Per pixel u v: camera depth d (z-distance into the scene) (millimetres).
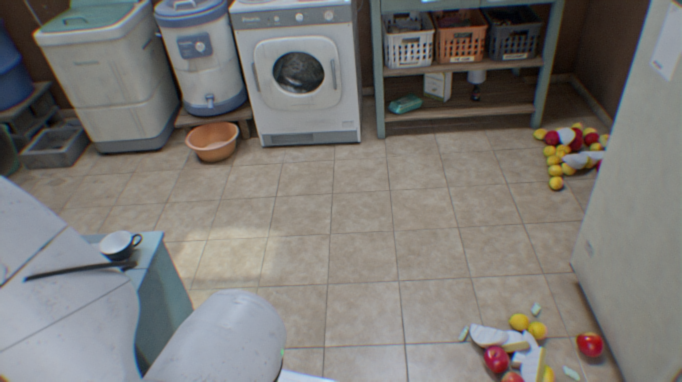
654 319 1251
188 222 2337
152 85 2725
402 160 2595
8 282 311
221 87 2726
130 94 2598
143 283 1450
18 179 2778
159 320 1550
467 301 1827
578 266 1727
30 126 2980
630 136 1324
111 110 2666
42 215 349
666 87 1145
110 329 344
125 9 2524
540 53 2560
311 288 1944
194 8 2439
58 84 3194
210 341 415
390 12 2317
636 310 1341
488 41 2561
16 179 2780
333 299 1890
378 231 2177
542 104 2621
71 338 327
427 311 1807
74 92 2587
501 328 1720
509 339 1616
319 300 1892
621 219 1401
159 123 2809
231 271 2055
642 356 1318
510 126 2773
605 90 2668
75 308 332
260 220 2304
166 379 389
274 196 2442
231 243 2194
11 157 432
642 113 1257
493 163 2504
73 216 2453
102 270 364
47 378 324
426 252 2047
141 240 1540
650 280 1262
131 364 349
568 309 1757
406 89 2961
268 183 2534
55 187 2677
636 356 1351
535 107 2645
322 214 2300
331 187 2461
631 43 2367
